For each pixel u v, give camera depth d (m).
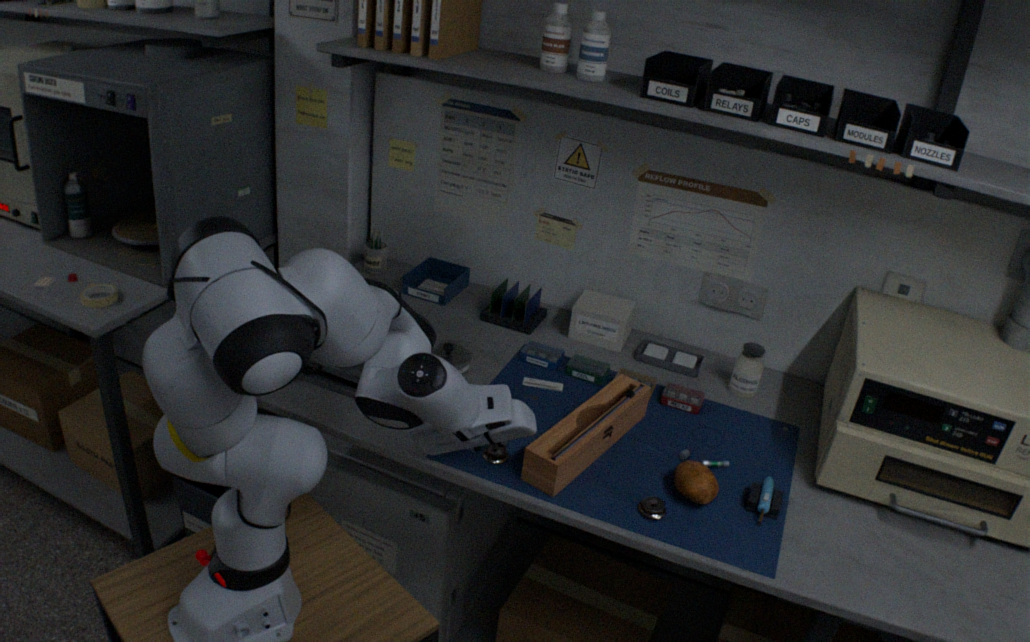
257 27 1.846
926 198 1.506
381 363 1.163
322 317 0.869
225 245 0.817
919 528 1.330
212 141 1.833
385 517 1.688
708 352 1.836
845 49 1.523
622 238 1.818
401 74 1.888
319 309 0.852
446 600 1.758
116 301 1.748
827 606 1.158
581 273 1.898
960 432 1.265
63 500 2.178
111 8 1.940
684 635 2.004
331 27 1.808
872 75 1.522
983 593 1.188
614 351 1.793
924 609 1.152
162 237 1.765
